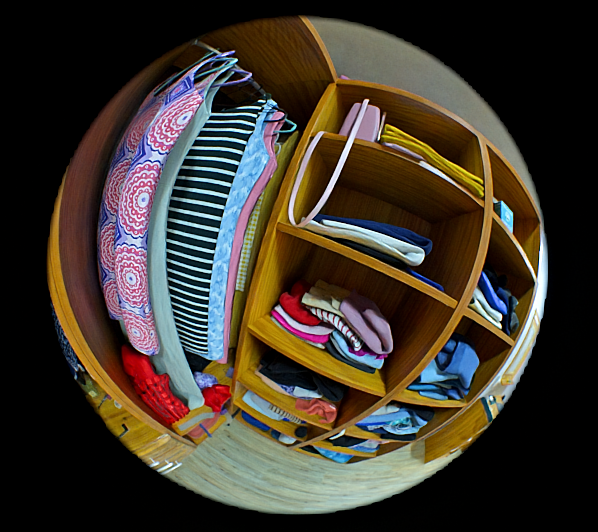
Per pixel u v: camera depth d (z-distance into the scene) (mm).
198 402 419
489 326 164
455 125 142
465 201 210
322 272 748
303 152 334
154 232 218
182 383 367
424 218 509
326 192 298
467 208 225
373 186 495
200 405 416
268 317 554
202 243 358
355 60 241
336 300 460
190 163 283
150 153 119
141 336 200
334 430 394
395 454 401
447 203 287
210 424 526
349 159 375
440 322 269
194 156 278
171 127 115
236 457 398
